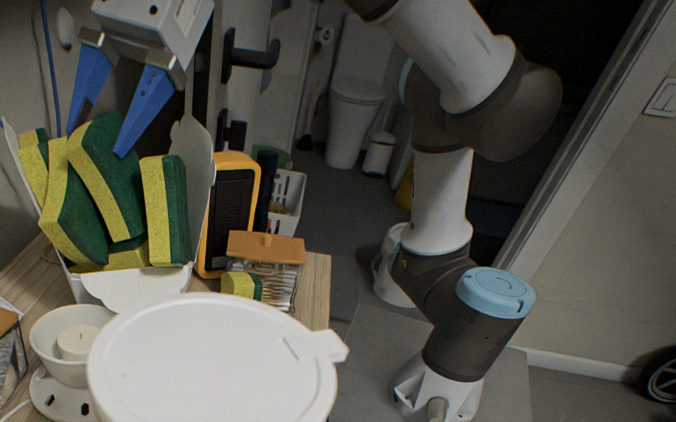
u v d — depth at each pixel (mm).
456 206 578
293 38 2301
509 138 427
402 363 779
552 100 411
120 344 189
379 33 2989
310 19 2238
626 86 1236
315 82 3377
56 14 613
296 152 3436
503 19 2963
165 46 354
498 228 2777
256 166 518
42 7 526
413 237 626
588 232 1512
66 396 413
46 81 622
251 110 1204
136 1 345
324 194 2930
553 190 1446
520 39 2976
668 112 1259
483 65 387
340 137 3116
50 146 386
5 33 522
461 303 575
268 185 558
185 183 426
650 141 1317
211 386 176
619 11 2844
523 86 400
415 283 656
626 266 1563
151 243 399
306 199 2851
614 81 1265
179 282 439
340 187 3035
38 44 588
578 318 1722
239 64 604
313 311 576
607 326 1723
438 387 644
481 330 572
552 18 2919
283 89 2457
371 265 2184
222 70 595
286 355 194
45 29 539
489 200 3069
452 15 357
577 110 2646
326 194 2933
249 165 514
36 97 606
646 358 1784
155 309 207
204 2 363
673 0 1113
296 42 2309
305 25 2257
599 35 2934
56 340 430
